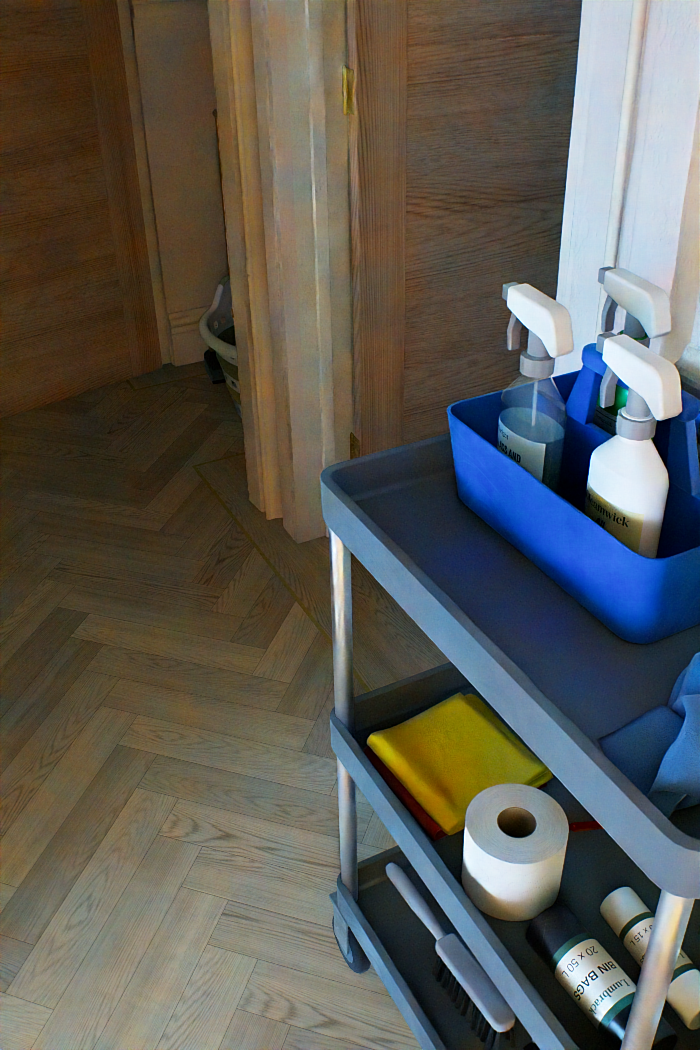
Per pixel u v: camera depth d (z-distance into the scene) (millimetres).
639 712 857
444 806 1191
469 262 2349
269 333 2417
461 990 1350
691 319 1189
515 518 1034
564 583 990
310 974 1592
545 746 812
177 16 2983
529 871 1051
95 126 2987
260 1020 1528
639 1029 819
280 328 2299
